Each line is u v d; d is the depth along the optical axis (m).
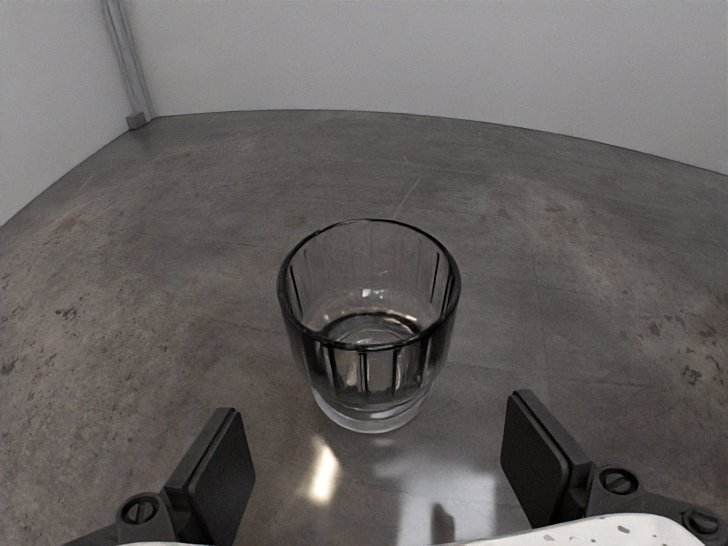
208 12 0.466
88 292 0.275
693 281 0.268
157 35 0.502
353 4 0.433
